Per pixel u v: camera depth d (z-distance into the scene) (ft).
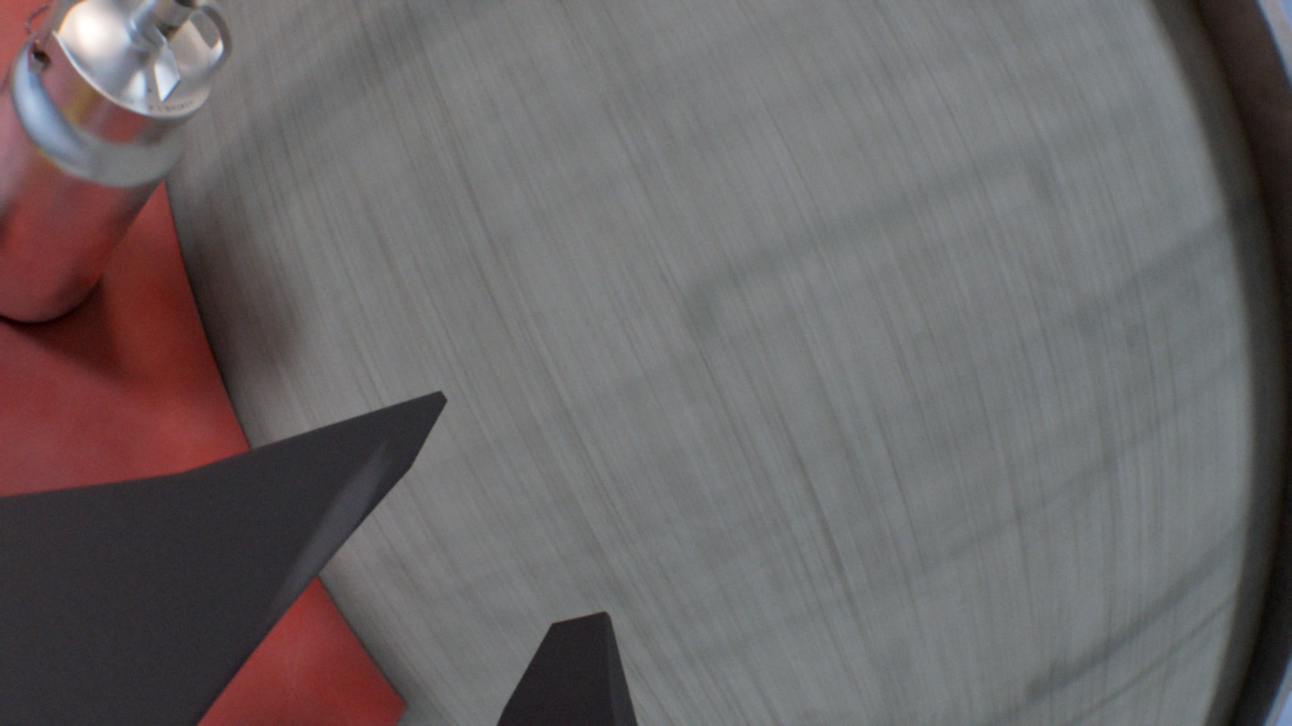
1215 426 0.642
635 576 0.813
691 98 0.691
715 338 0.740
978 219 0.667
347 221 0.777
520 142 0.727
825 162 0.684
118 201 0.423
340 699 0.776
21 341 0.415
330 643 0.833
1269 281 0.572
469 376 0.792
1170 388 0.651
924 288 0.693
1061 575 0.730
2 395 0.363
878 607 0.777
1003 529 0.732
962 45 0.624
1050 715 0.778
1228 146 0.551
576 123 0.714
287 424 0.854
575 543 0.816
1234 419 0.631
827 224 0.697
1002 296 0.679
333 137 0.758
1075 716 0.772
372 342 0.804
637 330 0.751
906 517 0.748
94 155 0.350
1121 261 0.637
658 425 0.769
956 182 0.663
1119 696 0.753
